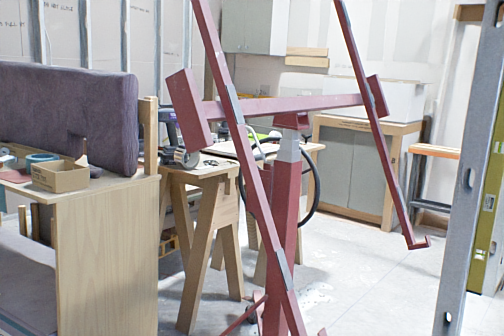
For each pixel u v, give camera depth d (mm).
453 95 4014
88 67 4029
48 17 3764
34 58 3731
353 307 2701
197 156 2194
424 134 4325
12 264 2115
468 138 1831
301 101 1491
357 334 2435
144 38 4568
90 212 1636
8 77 2110
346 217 4264
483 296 2944
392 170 1863
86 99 1827
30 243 2356
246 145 1168
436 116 3999
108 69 4299
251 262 3206
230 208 2403
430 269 3283
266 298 1718
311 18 4767
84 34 4035
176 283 2850
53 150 2016
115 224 1735
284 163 1586
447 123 4049
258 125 4732
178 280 2889
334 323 2523
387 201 3896
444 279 1972
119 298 1820
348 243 3658
